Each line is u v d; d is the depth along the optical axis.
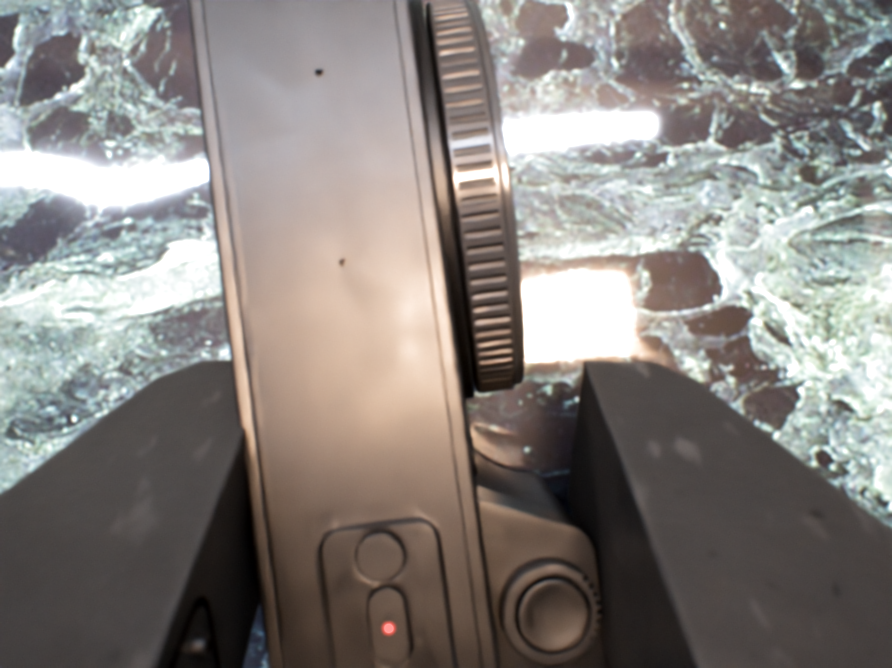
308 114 0.091
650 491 0.080
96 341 0.158
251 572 0.093
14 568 0.069
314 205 0.090
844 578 0.069
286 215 0.090
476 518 0.088
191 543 0.072
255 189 0.091
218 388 0.098
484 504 0.094
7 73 0.161
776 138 0.155
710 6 0.157
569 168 0.156
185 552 0.071
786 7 0.156
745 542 0.073
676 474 0.083
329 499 0.089
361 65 0.091
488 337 0.101
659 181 0.155
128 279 0.158
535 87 0.157
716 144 0.155
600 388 0.099
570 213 0.156
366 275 0.090
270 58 0.091
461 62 0.095
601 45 0.157
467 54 0.095
